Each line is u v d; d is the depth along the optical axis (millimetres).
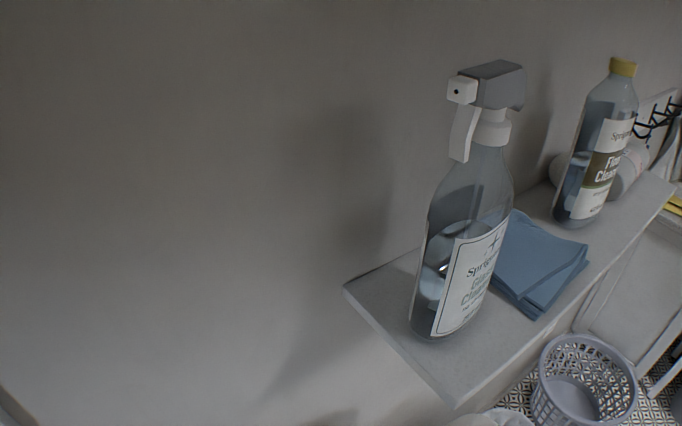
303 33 297
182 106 272
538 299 448
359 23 321
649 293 1424
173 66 254
